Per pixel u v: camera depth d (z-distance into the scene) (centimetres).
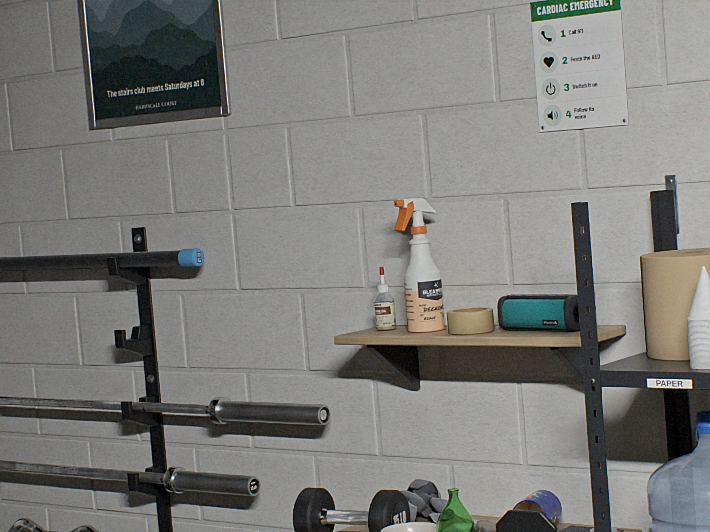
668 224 331.4
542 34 345.2
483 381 364.7
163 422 429.1
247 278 405.1
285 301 398.4
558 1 342.0
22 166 452.9
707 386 291.3
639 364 308.1
